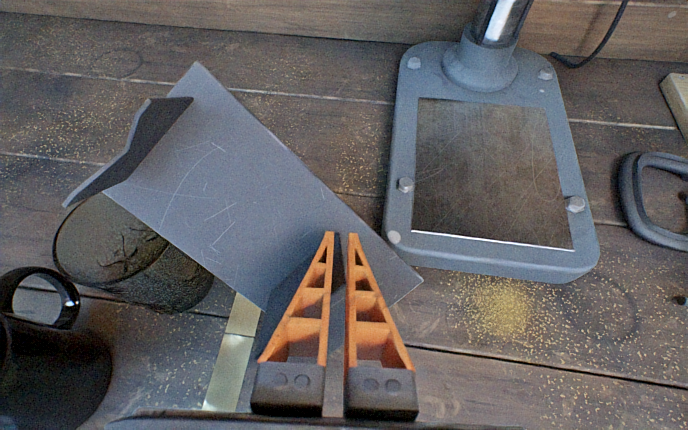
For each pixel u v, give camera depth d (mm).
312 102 427
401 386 100
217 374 269
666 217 336
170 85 449
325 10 461
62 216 348
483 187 316
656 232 309
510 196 310
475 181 320
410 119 365
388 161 377
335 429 85
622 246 321
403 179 316
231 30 508
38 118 421
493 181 319
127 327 290
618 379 264
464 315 291
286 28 492
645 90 429
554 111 368
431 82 395
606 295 297
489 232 292
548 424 249
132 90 445
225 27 505
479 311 292
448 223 297
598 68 452
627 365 269
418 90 388
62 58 482
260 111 421
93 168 380
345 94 435
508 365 270
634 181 335
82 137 403
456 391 261
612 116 407
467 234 291
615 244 322
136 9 502
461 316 290
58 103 434
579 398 257
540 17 429
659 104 416
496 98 380
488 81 379
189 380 268
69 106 431
